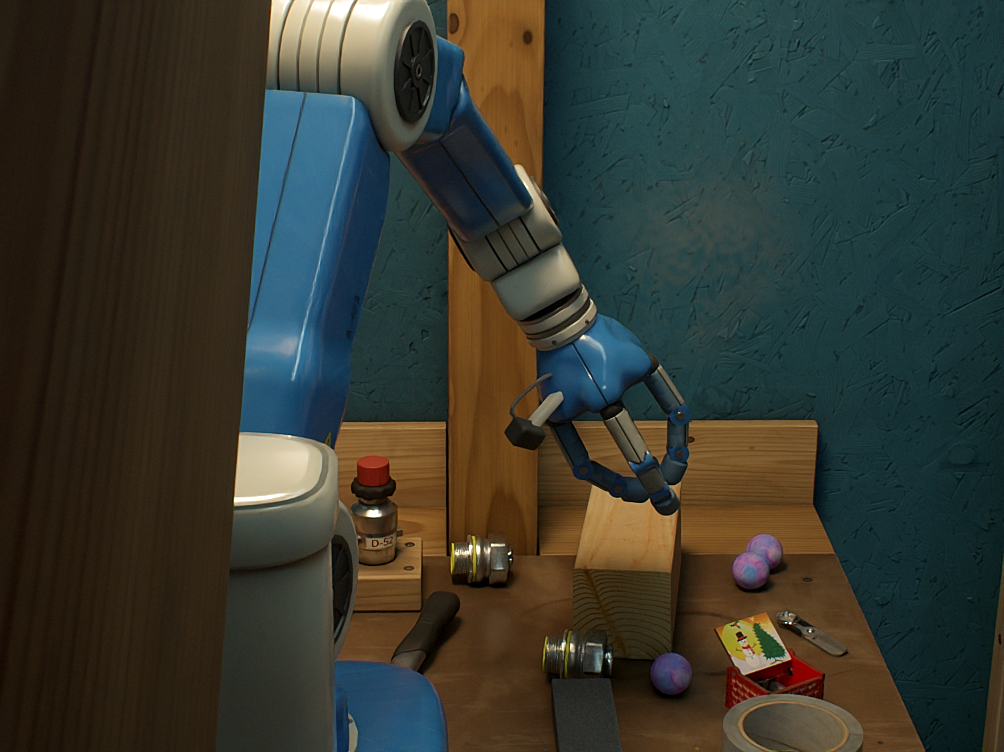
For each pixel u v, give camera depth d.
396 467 1.976
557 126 1.875
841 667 1.667
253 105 0.358
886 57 1.859
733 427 1.970
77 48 0.186
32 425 0.165
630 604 1.659
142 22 0.226
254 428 1.010
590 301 1.463
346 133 1.054
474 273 1.778
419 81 1.099
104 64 0.201
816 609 1.771
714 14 1.840
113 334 0.206
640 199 1.904
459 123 1.221
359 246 1.070
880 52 1.857
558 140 1.880
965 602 2.073
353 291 1.070
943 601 2.072
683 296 1.941
